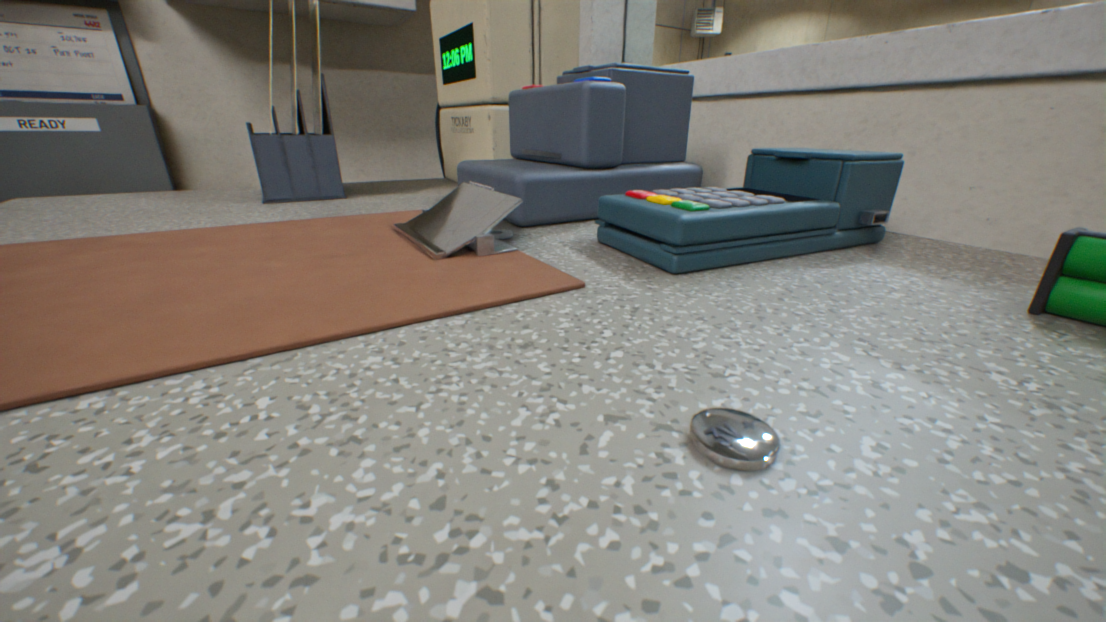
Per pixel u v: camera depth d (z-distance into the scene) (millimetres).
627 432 109
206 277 205
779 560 77
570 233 311
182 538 80
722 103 453
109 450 101
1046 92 266
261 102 812
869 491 92
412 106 946
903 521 85
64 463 97
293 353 144
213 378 130
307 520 83
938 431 110
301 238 277
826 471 97
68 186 694
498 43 432
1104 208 255
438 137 784
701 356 145
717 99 457
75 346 141
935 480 95
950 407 120
